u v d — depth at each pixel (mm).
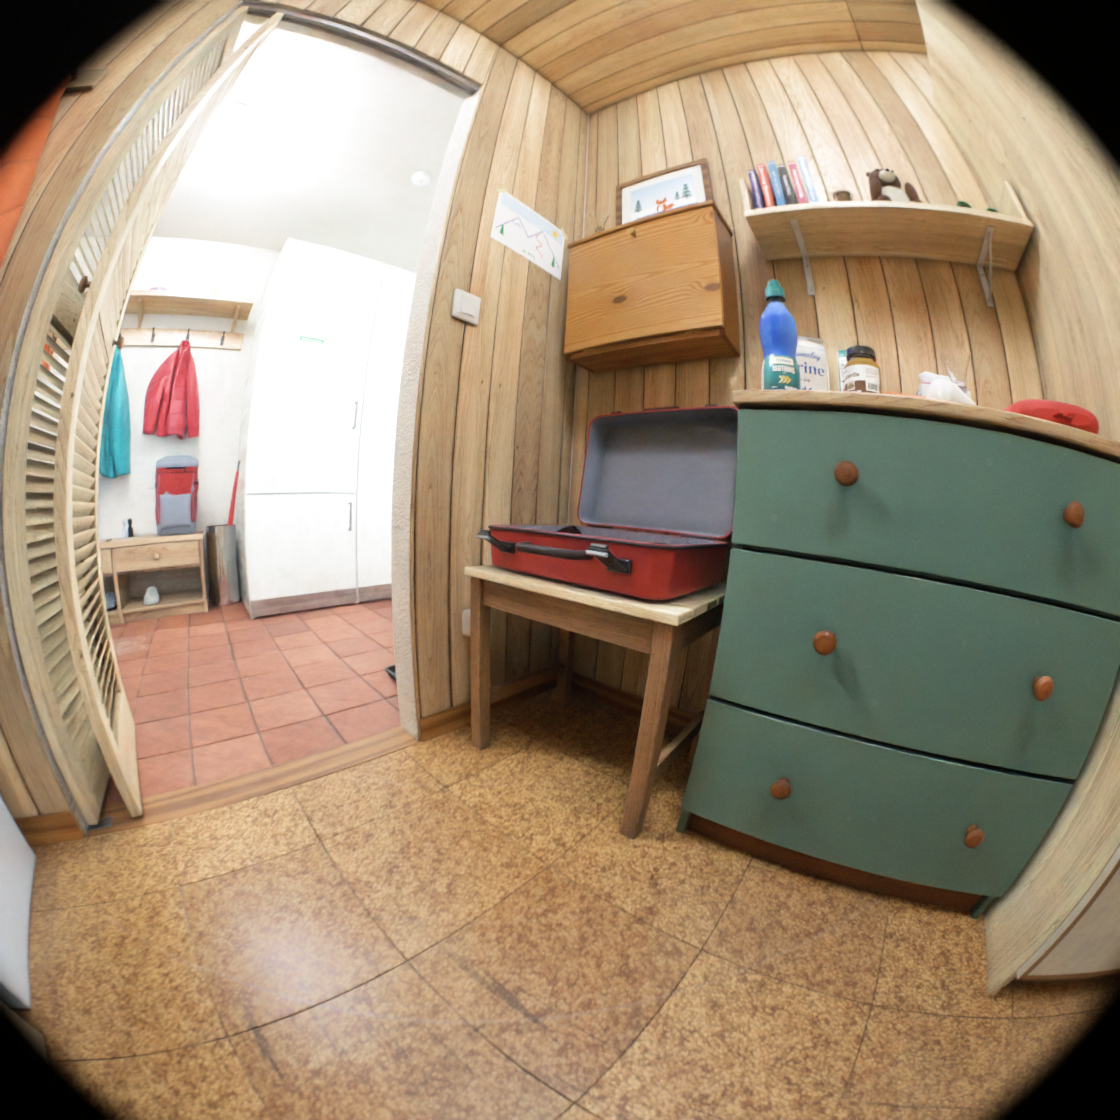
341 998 267
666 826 685
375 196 1405
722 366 870
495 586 833
